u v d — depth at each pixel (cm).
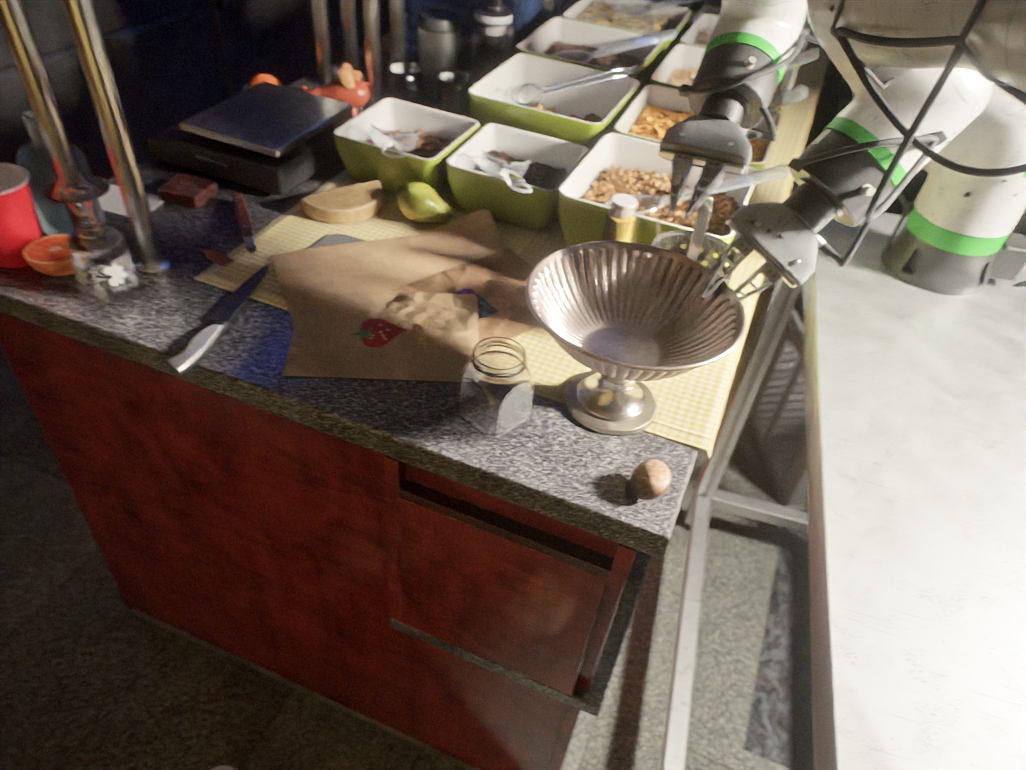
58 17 227.8
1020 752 63.8
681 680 151.2
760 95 91.8
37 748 146.0
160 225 118.1
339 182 132.7
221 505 119.9
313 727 152.5
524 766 136.4
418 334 102.3
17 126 225.5
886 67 74.0
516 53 156.6
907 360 102.7
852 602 73.2
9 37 91.4
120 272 101.5
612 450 89.9
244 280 109.0
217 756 147.2
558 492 84.4
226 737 149.9
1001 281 120.0
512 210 123.2
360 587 118.9
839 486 84.4
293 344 99.2
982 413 95.8
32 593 169.5
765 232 84.4
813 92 184.7
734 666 169.8
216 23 286.2
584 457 88.7
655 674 166.8
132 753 146.5
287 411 93.7
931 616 72.8
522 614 101.6
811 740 159.0
